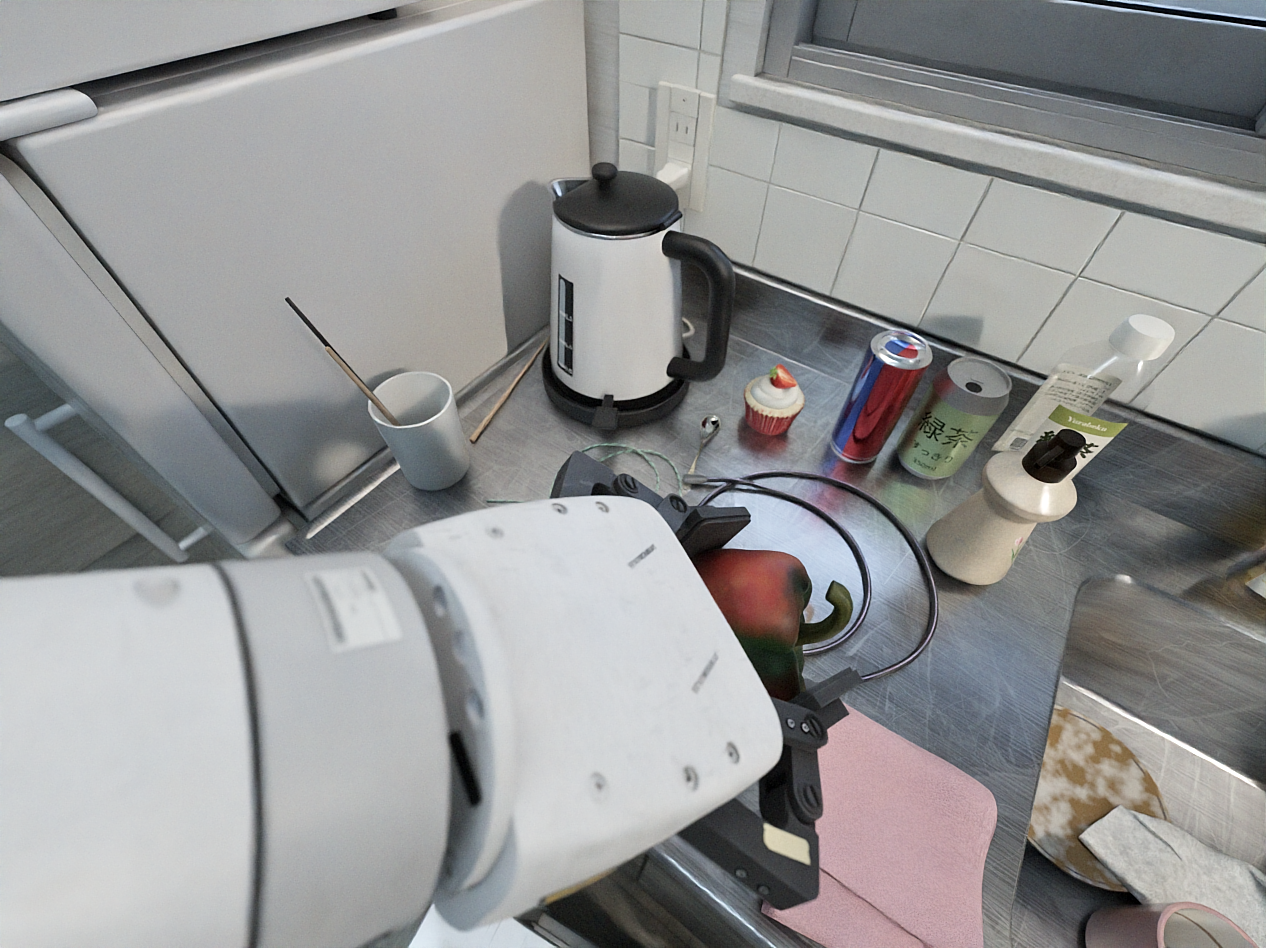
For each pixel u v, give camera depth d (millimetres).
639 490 232
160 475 472
